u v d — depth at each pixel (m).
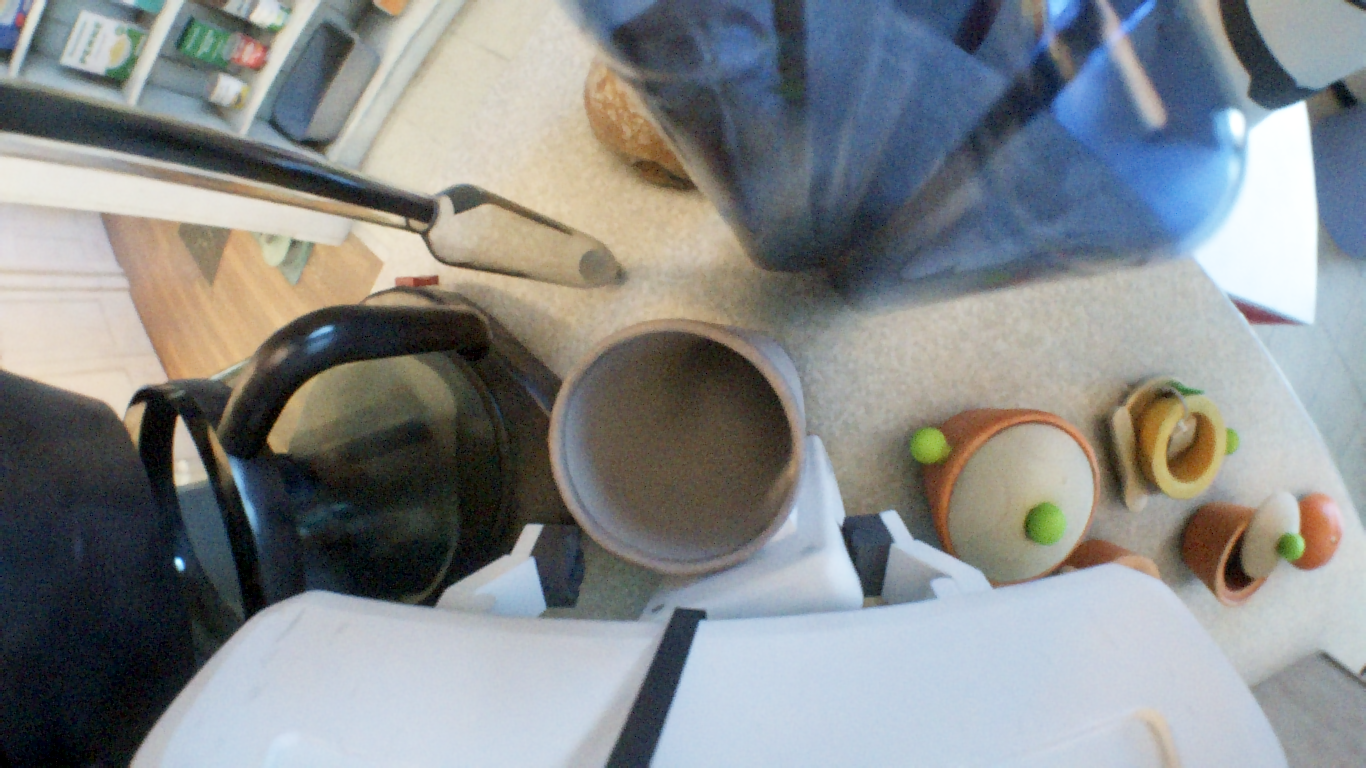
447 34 1.280
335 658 0.076
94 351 1.456
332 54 1.200
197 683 0.058
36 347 1.166
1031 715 0.058
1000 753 0.054
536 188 0.278
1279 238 0.293
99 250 1.828
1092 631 0.070
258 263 1.532
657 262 0.267
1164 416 0.181
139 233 1.822
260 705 0.062
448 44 1.282
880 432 0.249
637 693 0.067
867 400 0.249
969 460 0.176
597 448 0.164
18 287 1.179
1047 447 0.162
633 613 0.287
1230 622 0.199
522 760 0.061
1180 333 0.204
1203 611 0.205
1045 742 0.053
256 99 0.907
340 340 0.123
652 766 0.061
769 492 0.162
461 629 0.087
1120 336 0.214
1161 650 0.060
